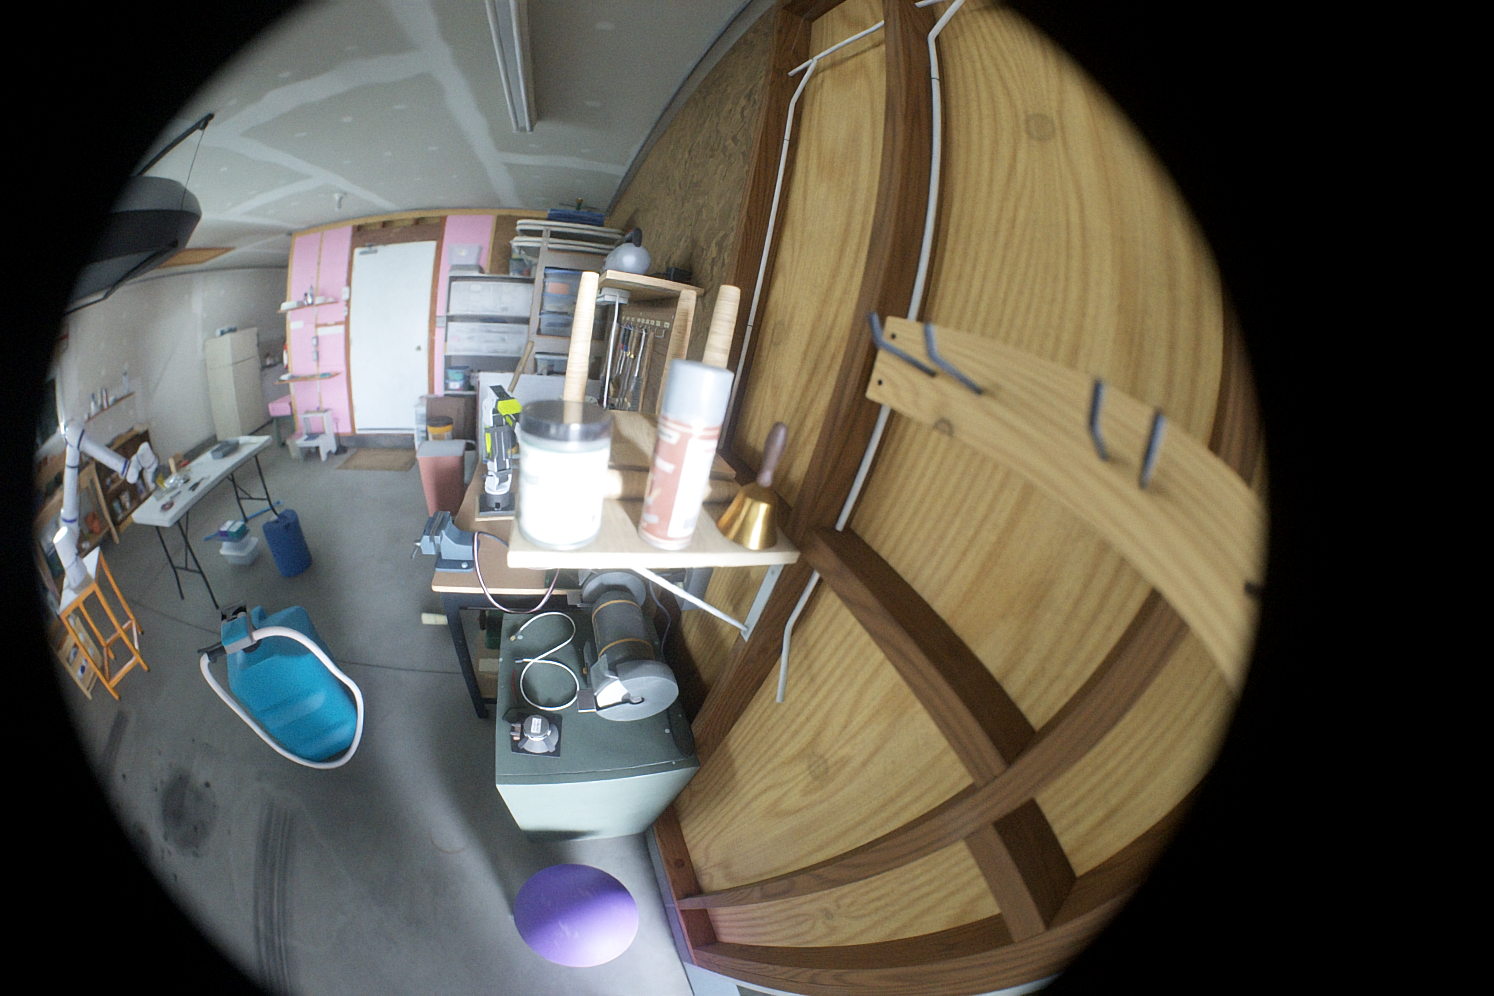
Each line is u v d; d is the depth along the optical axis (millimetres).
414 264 2642
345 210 1826
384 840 742
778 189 532
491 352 3065
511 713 713
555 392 2007
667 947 639
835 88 321
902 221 263
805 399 573
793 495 607
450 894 662
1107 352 121
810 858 412
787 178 527
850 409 377
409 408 3386
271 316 3465
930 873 206
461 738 1253
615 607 801
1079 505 127
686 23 389
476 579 1010
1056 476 144
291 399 2929
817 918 331
